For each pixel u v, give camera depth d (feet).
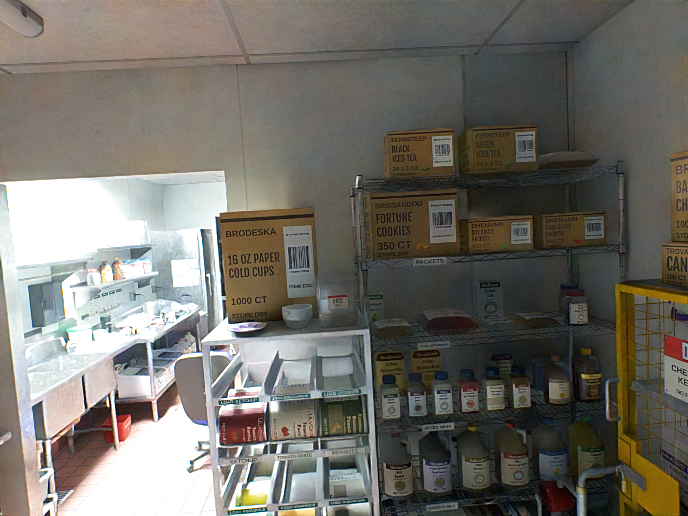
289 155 7.586
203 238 21.144
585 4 6.082
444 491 6.658
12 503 7.702
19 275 11.594
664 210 5.780
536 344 8.044
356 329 5.265
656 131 5.829
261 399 5.244
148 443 12.951
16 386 7.586
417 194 6.336
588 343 7.644
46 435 9.448
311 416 5.360
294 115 7.548
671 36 5.491
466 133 6.558
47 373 10.852
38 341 11.908
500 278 7.929
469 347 7.978
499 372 6.686
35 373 10.864
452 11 6.049
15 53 6.514
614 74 6.559
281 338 5.201
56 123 7.343
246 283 6.035
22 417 7.684
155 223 21.510
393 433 6.751
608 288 7.014
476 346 7.979
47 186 13.051
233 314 6.052
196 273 20.908
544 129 7.801
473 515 6.971
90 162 7.412
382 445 6.836
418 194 6.337
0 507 7.695
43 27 5.556
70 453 12.528
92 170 7.422
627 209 6.469
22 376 7.751
